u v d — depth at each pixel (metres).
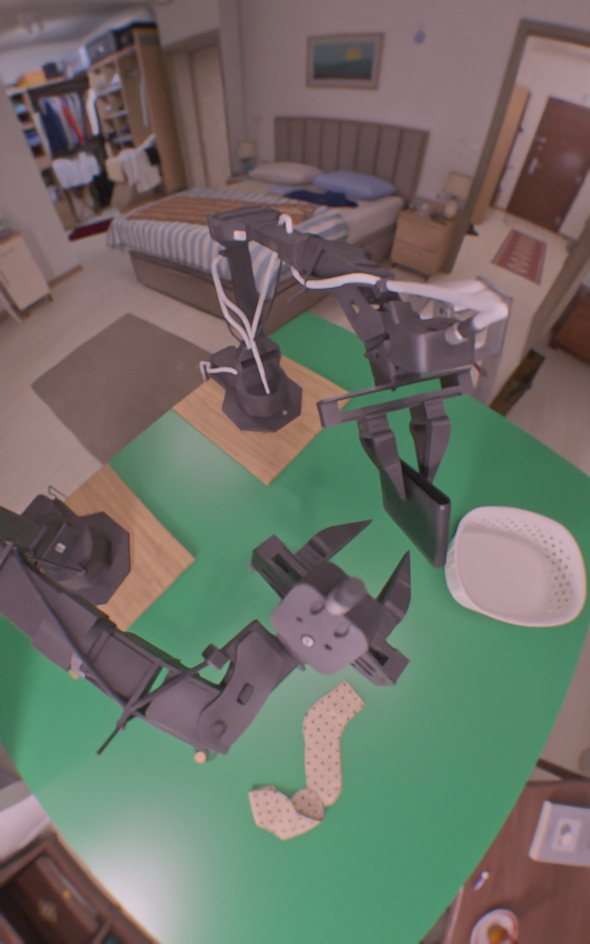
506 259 3.036
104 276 2.776
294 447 0.709
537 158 3.408
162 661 0.172
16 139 1.639
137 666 0.172
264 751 0.408
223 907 0.258
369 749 0.403
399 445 0.721
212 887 0.277
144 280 2.437
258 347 0.632
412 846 0.306
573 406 1.746
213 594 0.553
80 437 1.645
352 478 0.677
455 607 0.524
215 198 2.004
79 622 0.177
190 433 0.749
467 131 1.633
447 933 0.265
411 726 0.419
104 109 2.860
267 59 1.913
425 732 0.411
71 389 1.862
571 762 0.746
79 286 2.707
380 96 1.772
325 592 0.136
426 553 0.282
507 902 0.278
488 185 3.247
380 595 0.254
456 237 2.350
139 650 0.176
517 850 0.340
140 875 0.280
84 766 0.375
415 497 0.269
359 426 0.292
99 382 1.881
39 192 2.095
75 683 0.453
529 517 0.516
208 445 0.729
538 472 0.672
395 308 0.233
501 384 1.838
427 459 0.273
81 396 1.821
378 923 0.235
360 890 0.271
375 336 0.243
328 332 0.951
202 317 2.228
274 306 1.838
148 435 0.749
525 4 0.769
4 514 0.329
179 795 0.363
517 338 2.132
